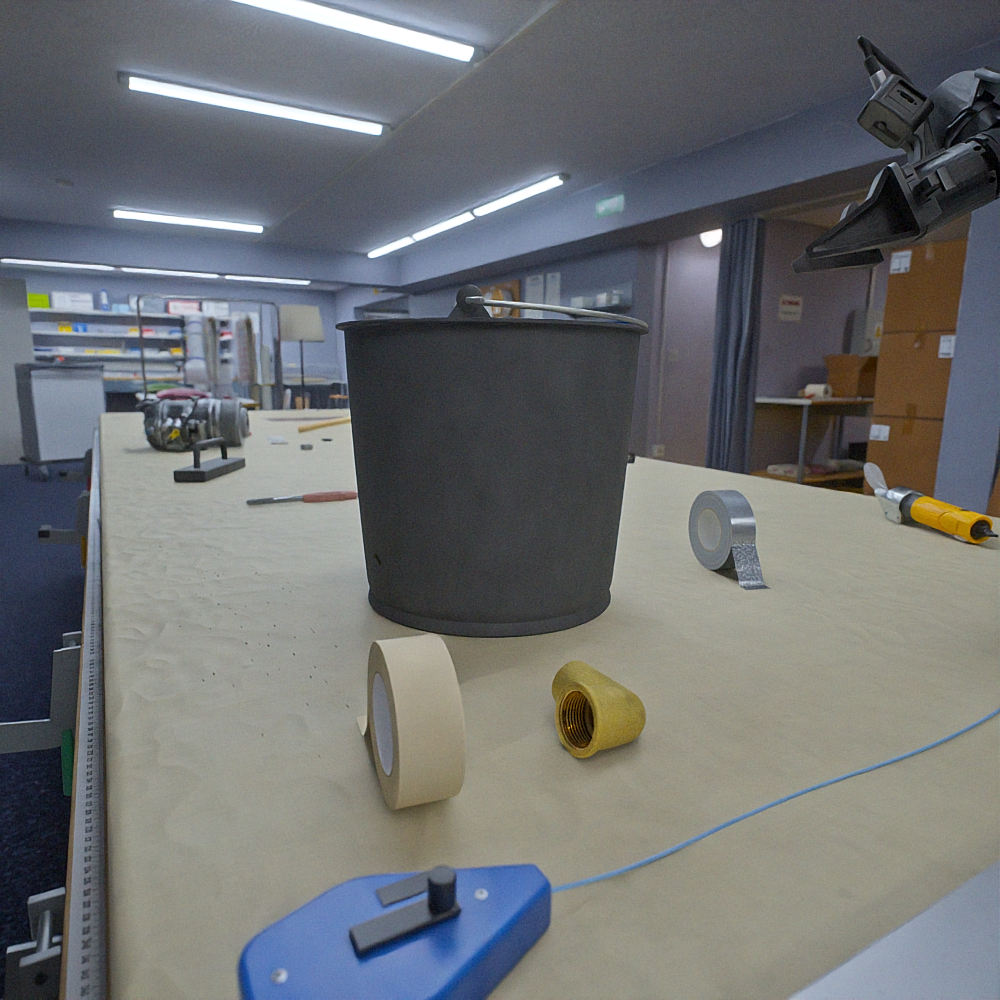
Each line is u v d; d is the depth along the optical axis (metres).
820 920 0.294
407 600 0.614
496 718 0.460
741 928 0.289
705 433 5.757
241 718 0.456
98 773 0.489
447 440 0.558
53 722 0.740
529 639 0.597
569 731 0.426
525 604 0.595
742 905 0.301
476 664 0.545
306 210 5.695
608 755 0.418
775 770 0.405
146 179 4.814
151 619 0.633
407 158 4.255
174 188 5.047
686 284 5.378
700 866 0.325
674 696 0.495
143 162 4.413
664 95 3.237
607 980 0.263
